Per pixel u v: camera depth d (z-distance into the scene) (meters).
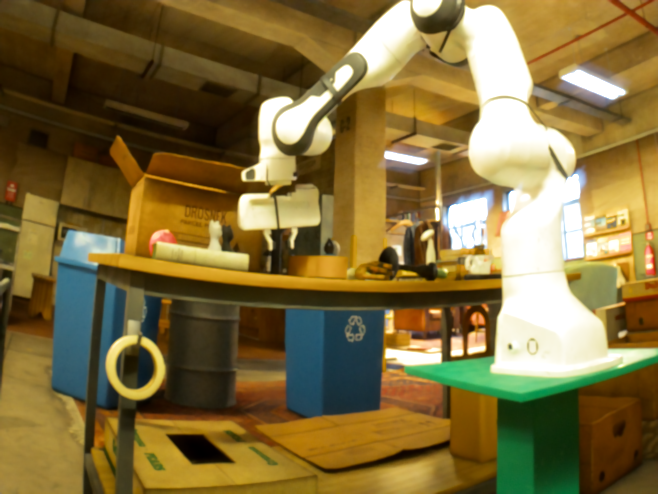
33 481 1.052
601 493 1.198
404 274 1.572
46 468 1.173
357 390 2.528
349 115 5.200
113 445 0.941
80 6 4.892
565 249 8.087
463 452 1.234
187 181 1.244
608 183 7.643
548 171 0.818
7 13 4.461
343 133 5.205
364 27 4.957
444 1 1.002
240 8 4.803
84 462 1.001
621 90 5.913
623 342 2.251
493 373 0.662
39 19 4.650
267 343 6.072
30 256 6.086
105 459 0.975
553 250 0.738
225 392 2.547
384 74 1.109
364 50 1.104
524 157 0.779
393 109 8.135
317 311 2.637
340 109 5.386
